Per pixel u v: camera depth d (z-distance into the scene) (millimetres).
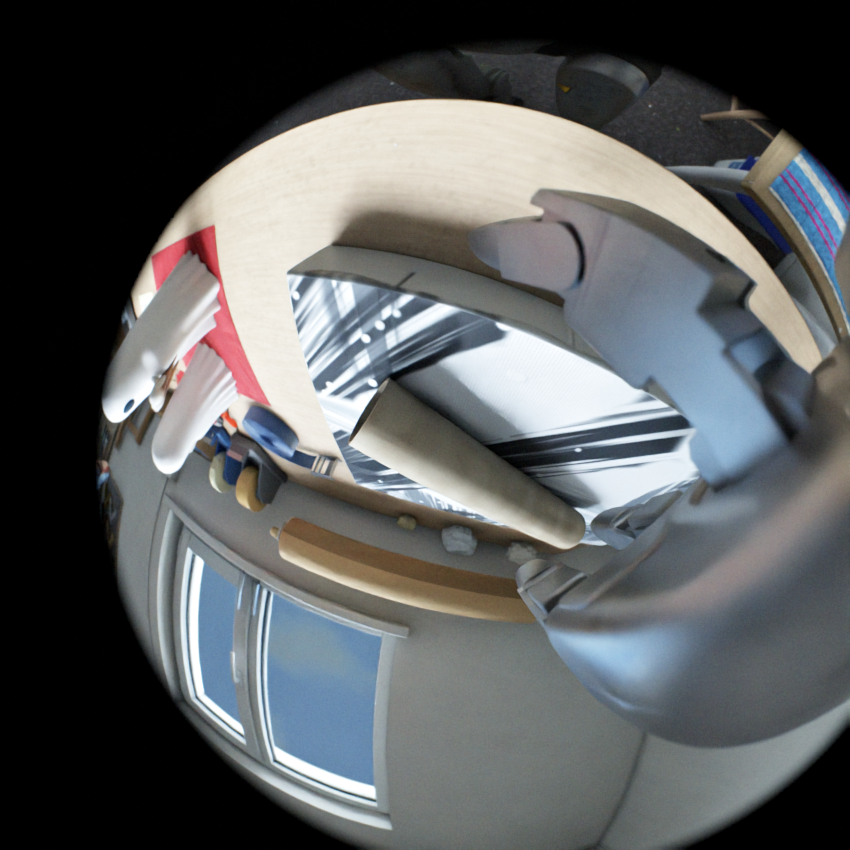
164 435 85
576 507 272
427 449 135
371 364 127
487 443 185
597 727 512
